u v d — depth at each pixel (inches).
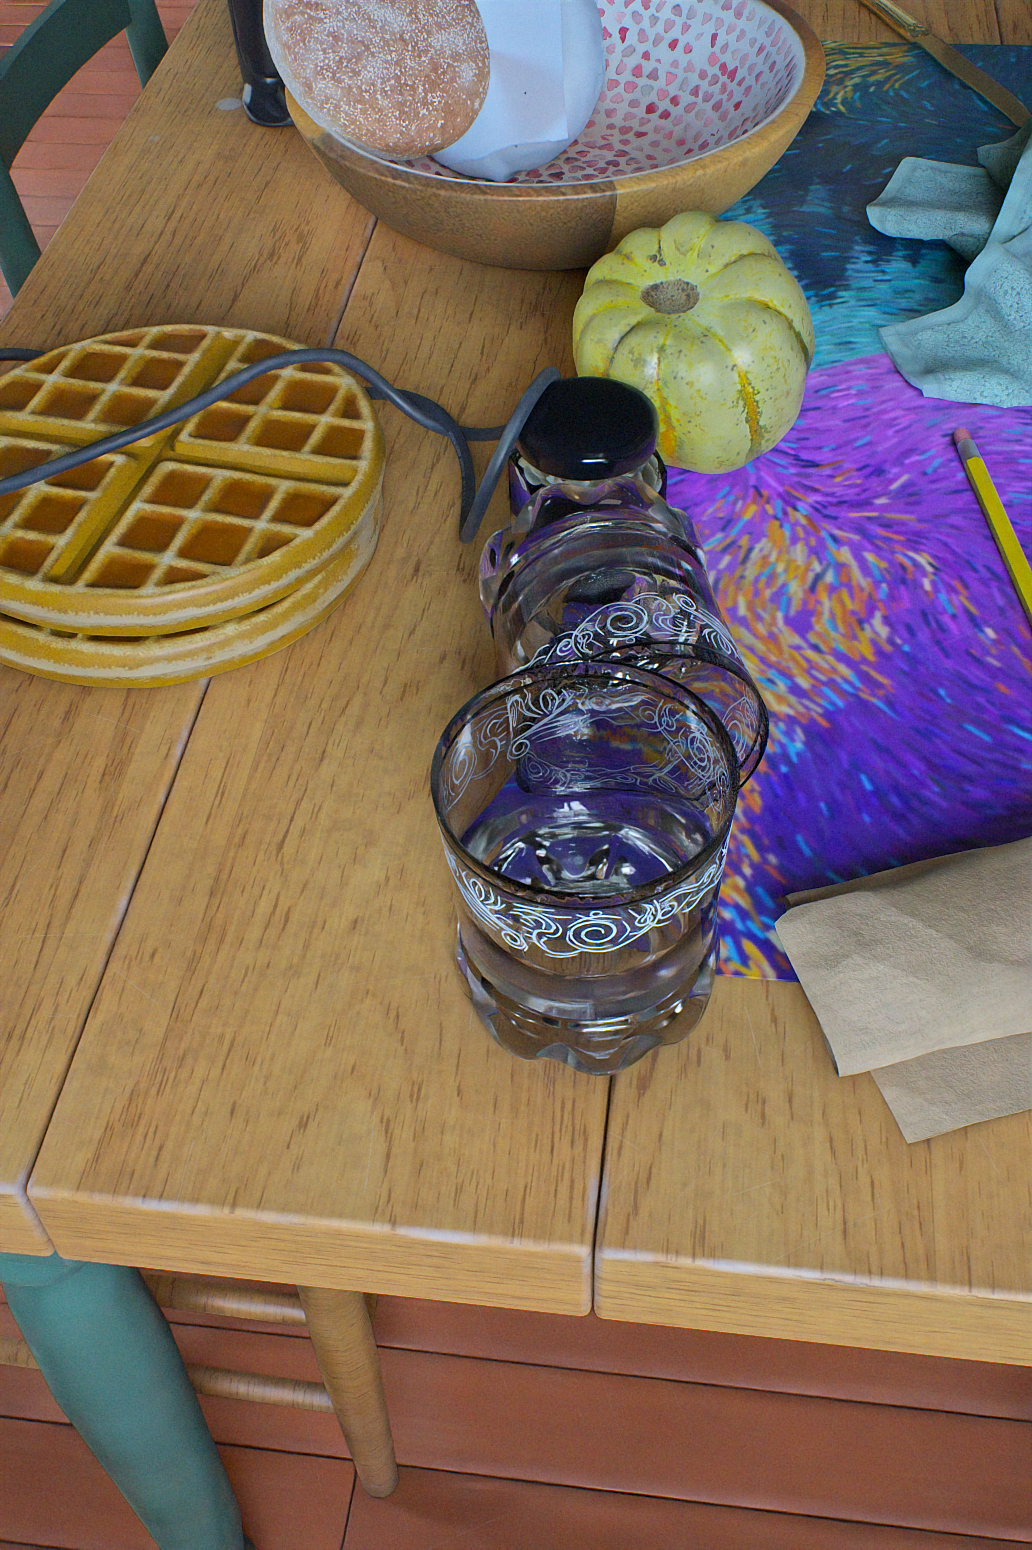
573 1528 43.66
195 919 20.22
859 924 18.70
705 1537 43.39
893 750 21.65
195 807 21.48
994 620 23.29
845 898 19.02
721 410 23.46
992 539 24.49
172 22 109.92
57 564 22.65
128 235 31.63
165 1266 18.68
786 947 18.73
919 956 18.34
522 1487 44.42
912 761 21.50
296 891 20.46
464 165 30.72
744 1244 17.05
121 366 25.94
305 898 20.38
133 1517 44.25
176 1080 18.65
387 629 23.70
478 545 24.92
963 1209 17.23
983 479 25.00
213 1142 18.09
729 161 26.81
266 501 23.49
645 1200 17.43
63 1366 28.52
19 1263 25.84
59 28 52.03
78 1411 30.00
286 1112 18.31
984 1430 45.03
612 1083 18.50
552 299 29.55
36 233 91.37
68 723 22.62
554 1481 44.51
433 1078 18.55
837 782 21.30
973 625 23.23
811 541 24.61
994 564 24.11
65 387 25.59
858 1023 18.04
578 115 30.04
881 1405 45.62
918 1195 17.36
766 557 24.39
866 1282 16.77
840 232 30.66
